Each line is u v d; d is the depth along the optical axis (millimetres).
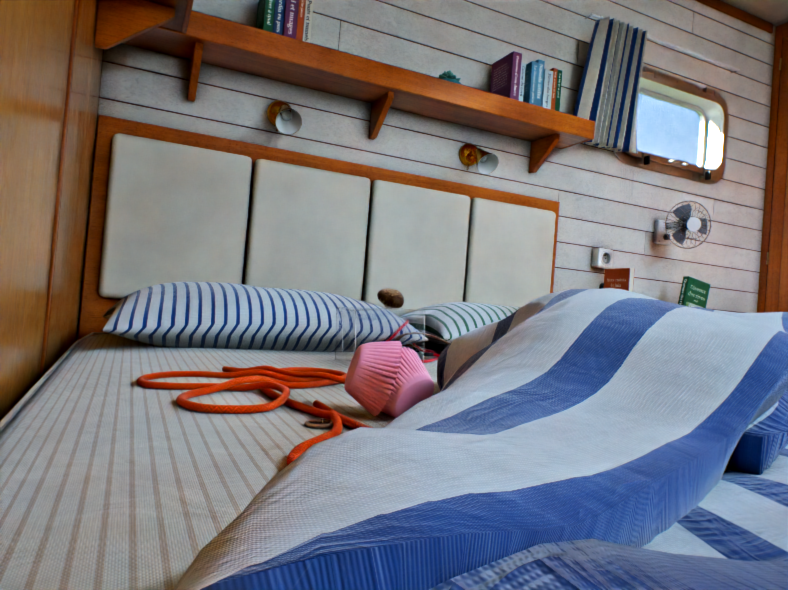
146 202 1342
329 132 1579
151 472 337
